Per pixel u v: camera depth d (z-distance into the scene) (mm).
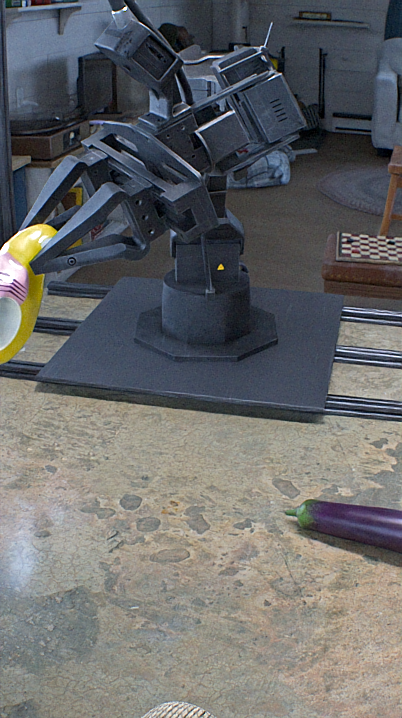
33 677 616
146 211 515
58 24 3982
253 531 800
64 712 582
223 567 750
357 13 6606
